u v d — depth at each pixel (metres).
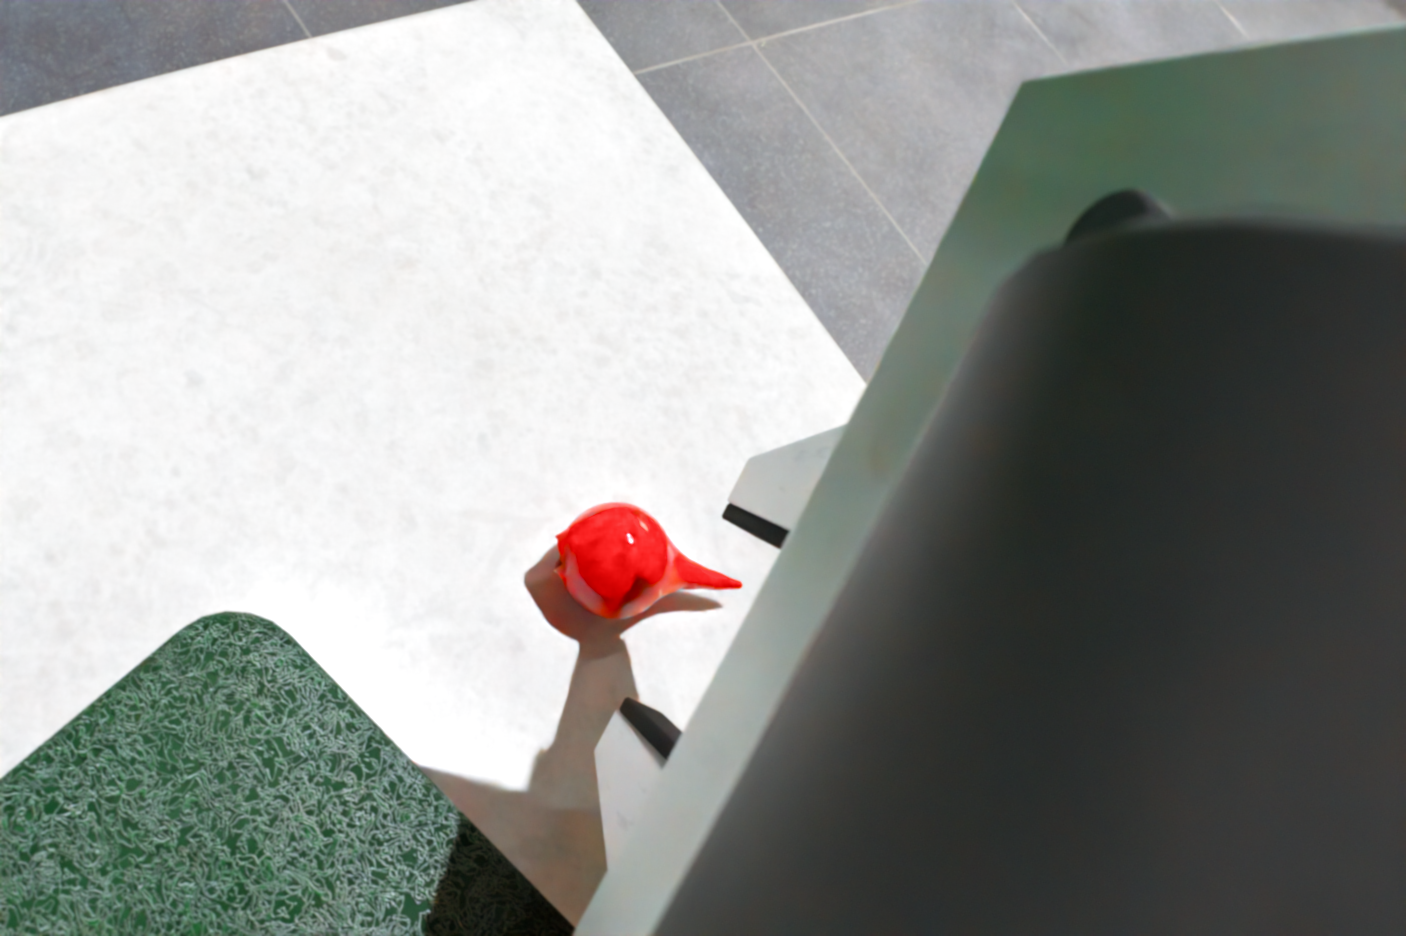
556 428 0.176
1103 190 0.061
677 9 1.567
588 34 0.216
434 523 0.163
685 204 0.205
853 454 0.072
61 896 0.100
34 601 0.142
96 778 0.105
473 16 0.209
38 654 0.140
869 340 1.411
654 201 0.203
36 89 1.196
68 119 0.173
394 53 0.199
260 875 0.106
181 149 0.177
